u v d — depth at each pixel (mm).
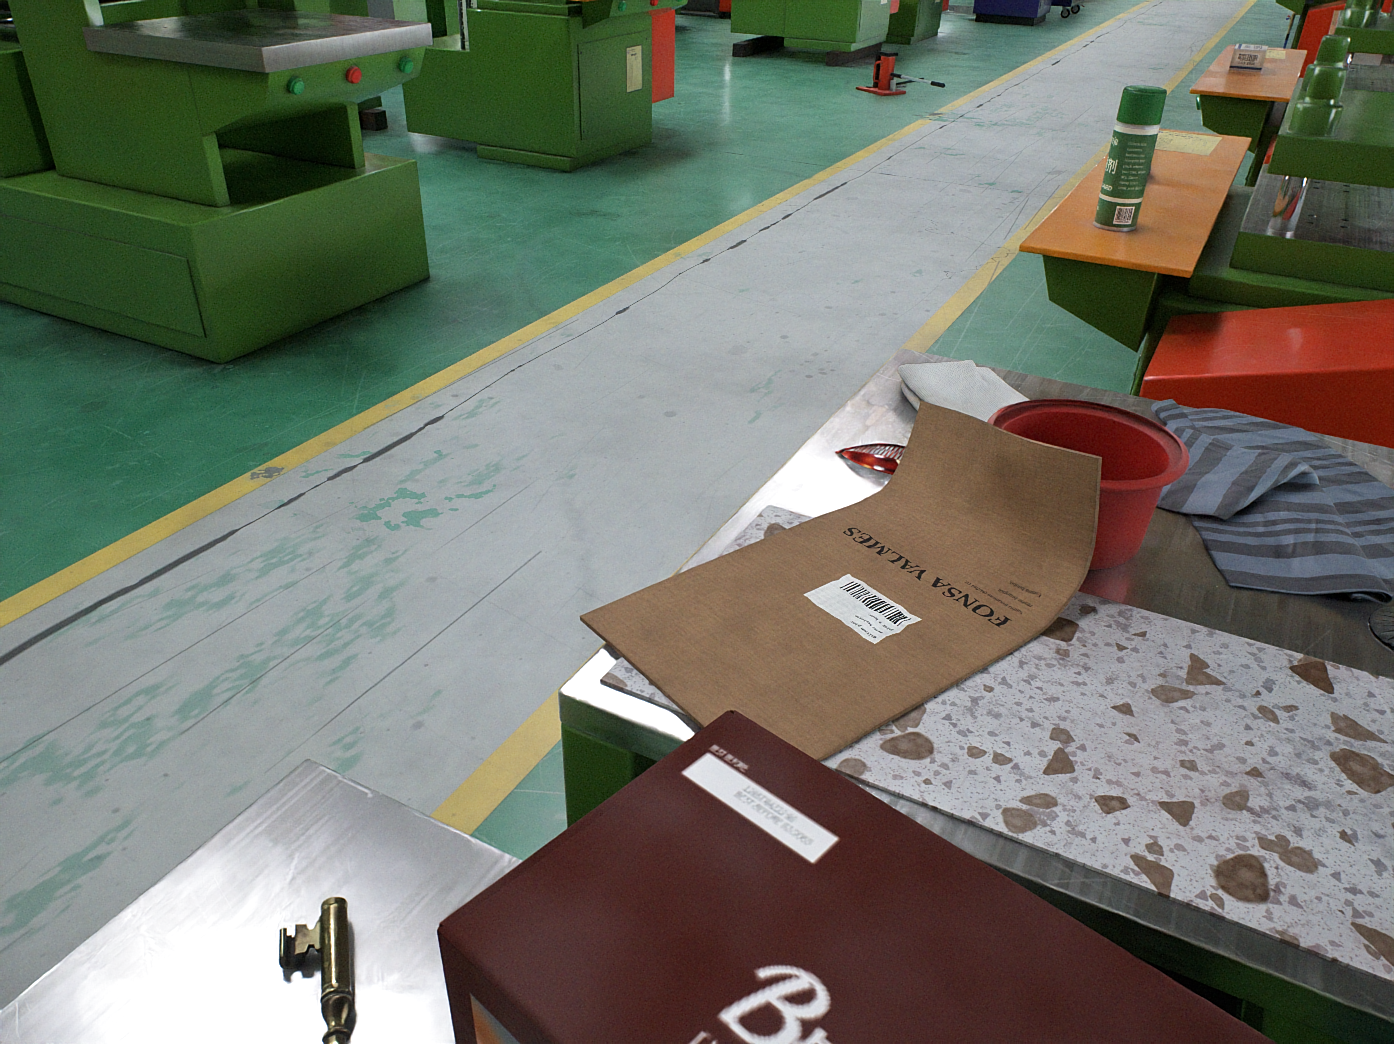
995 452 846
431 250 4174
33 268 3416
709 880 242
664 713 708
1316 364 1403
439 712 1887
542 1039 211
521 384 3097
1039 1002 217
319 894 579
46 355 3226
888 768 663
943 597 815
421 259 3824
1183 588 842
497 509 2489
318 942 538
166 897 575
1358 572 840
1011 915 235
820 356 3313
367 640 2059
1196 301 1718
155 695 1914
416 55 3234
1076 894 587
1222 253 1809
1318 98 1608
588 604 2172
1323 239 1679
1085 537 792
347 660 2006
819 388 3106
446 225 4470
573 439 2802
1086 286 1672
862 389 1160
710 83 7610
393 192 3614
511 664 2004
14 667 1974
